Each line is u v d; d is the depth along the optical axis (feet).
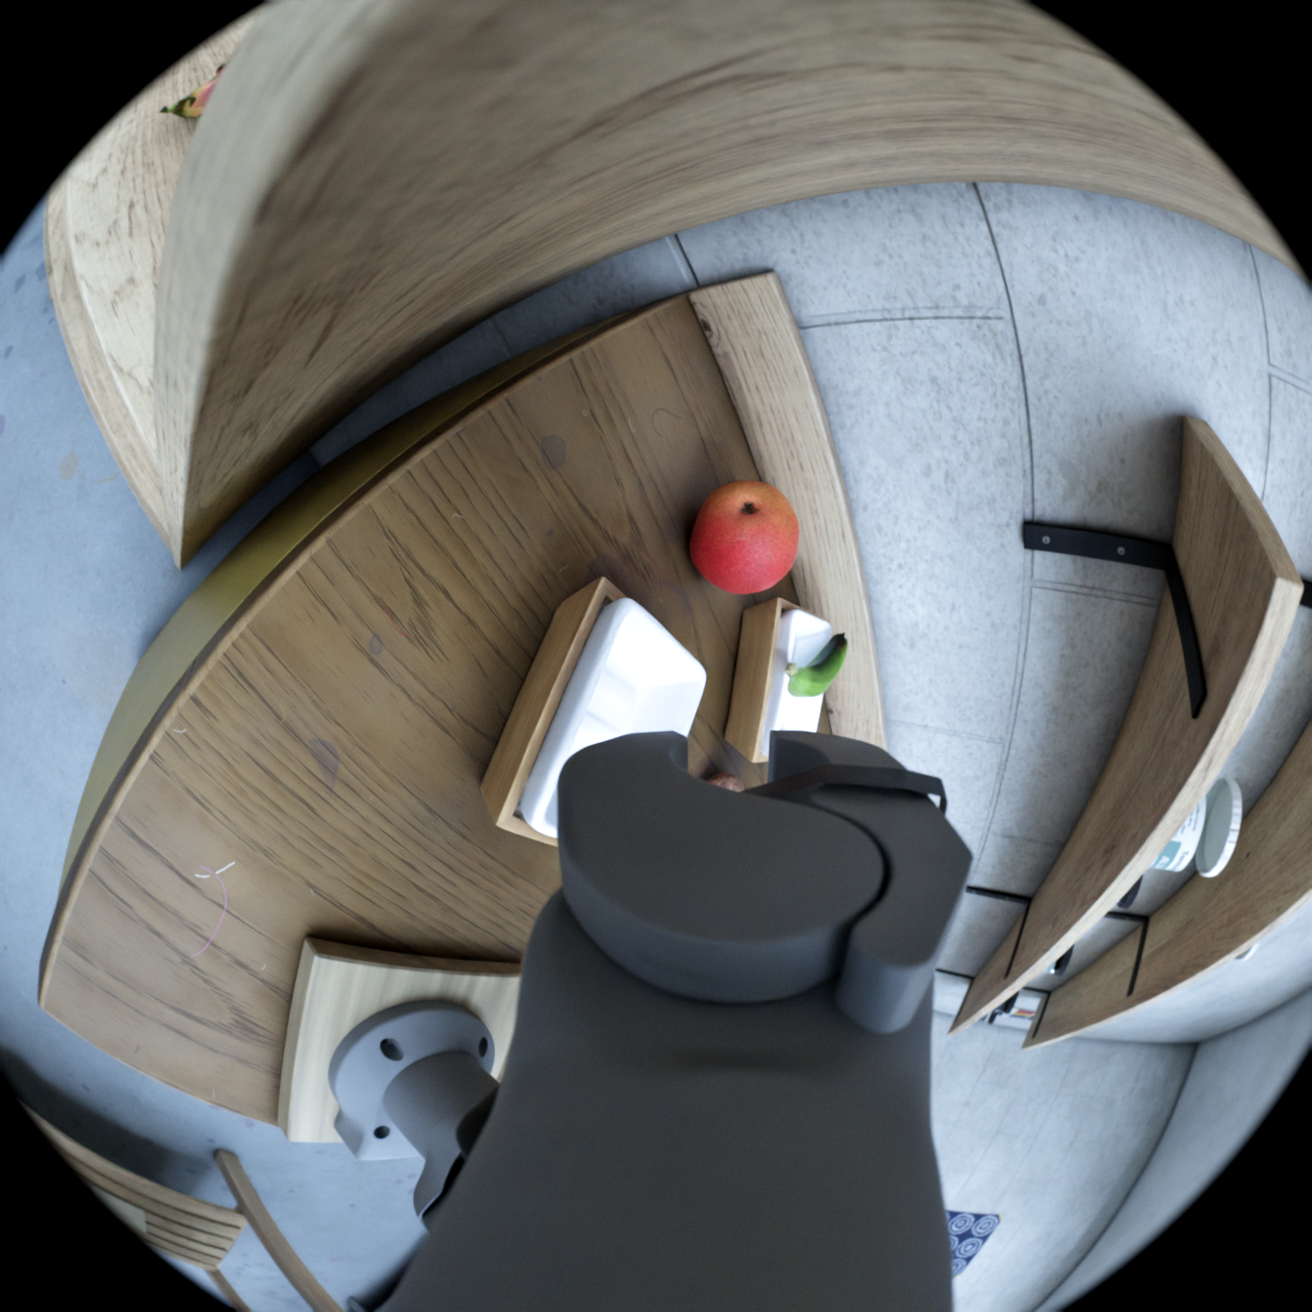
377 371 0.865
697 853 0.249
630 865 0.240
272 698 0.559
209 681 0.484
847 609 1.589
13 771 1.175
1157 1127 1.797
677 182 0.299
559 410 0.858
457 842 0.815
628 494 1.024
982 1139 3.732
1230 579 0.446
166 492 0.456
